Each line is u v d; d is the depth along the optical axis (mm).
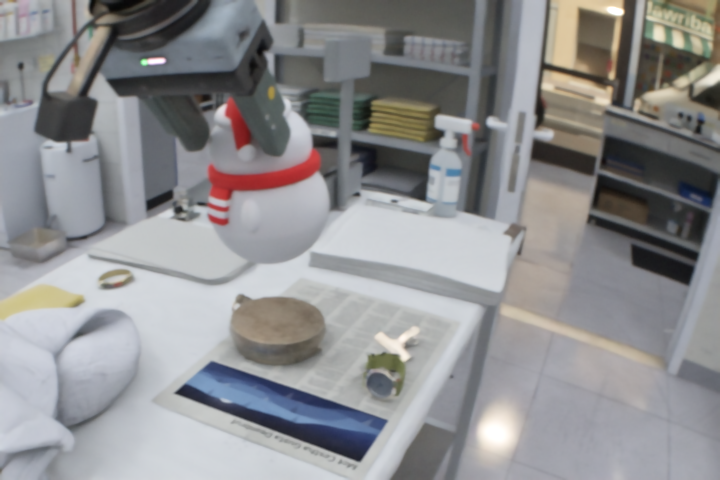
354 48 1088
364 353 878
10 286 2937
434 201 1339
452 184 1299
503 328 2642
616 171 3663
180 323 940
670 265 3478
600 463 1955
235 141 385
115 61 297
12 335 671
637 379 2373
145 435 734
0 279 3011
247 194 420
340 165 1275
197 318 952
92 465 693
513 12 1878
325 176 1297
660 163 3762
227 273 1048
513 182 1488
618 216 3868
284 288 1035
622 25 4071
